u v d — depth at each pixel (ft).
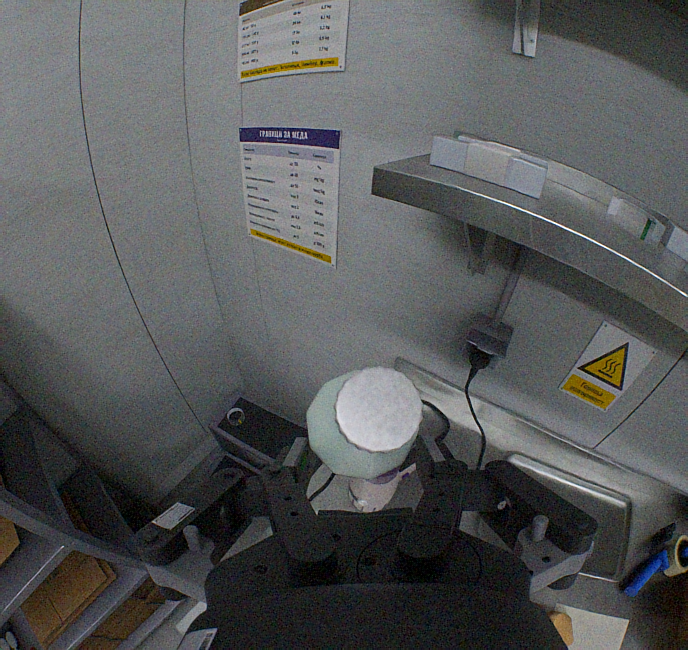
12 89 0.581
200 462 4.337
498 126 1.105
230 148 2.079
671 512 1.269
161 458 3.559
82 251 1.841
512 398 1.931
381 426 0.305
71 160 1.391
